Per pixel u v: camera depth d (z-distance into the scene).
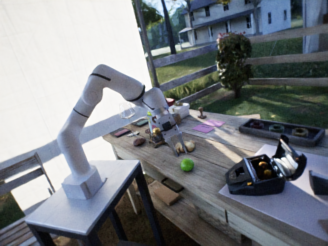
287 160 0.688
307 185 0.646
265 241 0.632
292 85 3.772
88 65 1.696
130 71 1.939
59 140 0.762
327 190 0.581
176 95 4.904
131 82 0.764
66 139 0.761
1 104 1.374
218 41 3.637
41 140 1.554
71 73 1.620
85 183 0.793
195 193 0.847
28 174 1.279
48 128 1.583
